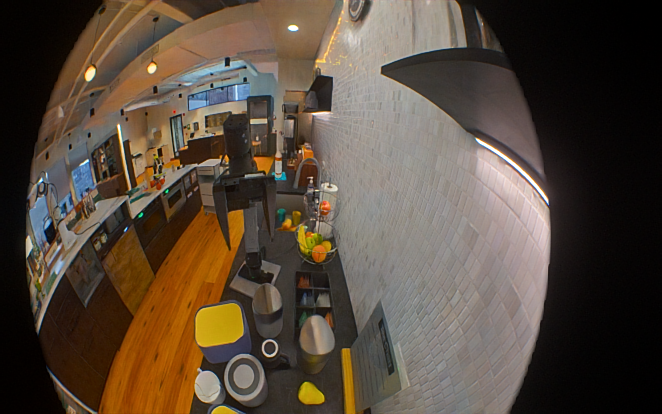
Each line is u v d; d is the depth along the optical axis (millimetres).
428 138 249
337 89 960
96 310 696
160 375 958
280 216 1638
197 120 6706
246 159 358
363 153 636
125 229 1215
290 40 1516
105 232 1019
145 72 1682
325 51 1224
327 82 1221
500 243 82
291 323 657
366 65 489
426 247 281
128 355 942
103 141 2957
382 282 473
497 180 81
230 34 1687
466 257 161
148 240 1635
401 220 386
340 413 389
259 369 381
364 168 634
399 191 393
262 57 2740
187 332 1357
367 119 566
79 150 2005
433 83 84
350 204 815
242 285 772
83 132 1954
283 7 813
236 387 337
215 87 5958
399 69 100
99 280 802
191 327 1407
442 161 216
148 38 1219
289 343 591
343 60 759
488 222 109
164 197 1929
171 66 2098
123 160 3556
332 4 692
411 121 300
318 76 1066
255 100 5525
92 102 1415
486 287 106
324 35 1185
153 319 1356
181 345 1242
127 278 1231
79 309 461
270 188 316
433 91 100
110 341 806
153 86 2632
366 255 611
